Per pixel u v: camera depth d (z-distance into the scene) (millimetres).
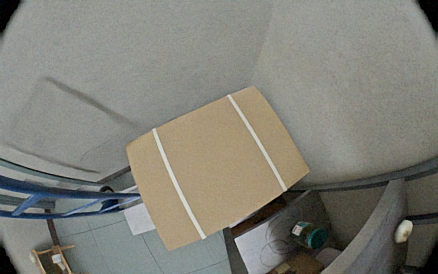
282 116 585
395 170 164
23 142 194
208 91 626
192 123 497
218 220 400
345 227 368
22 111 142
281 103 554
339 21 176
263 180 444
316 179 504
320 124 398
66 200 847
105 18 171
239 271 226
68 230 741
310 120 436
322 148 424
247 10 312
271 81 548
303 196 483
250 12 321
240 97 538
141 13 211
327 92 323
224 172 449
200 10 271
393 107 146
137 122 569
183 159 457
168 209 404
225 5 278
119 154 717
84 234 769
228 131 492
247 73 622
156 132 481
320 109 374
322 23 220
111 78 320
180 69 437
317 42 269
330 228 433
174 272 766
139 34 258
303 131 493
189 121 499
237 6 290
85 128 406
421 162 86
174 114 663
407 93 101
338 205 401
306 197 481
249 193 430
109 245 780
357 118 256
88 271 621
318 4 192
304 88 402
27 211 408
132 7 186
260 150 475
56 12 74
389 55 110
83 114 351
